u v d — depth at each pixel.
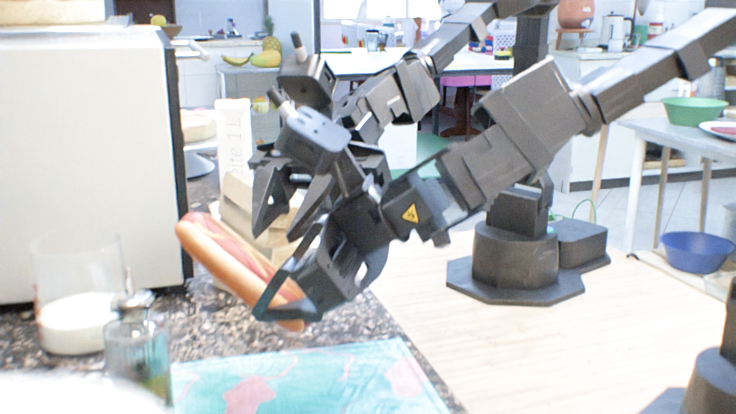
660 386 0.807
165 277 0.892
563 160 4.703
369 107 0.793
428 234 0.564
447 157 0.524
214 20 7.562
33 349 0.774
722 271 2.816
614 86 0.522
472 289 1.047
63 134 0.809
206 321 0.839
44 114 0.797
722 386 0.649
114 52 0.799
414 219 0.552
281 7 4.489
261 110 4.119
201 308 0.874
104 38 0.894
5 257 0.829
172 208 0.870
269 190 0.698
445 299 1.035
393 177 4.211
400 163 4.405
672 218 4.220
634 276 1.118
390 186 0.567
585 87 0.537
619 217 4.239
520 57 1.009
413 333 0.932
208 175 1.507
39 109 0.794
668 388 0.785
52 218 0.832
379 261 0.591
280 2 4.504
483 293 1.033
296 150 0.543
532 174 0.537
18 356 0.759
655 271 1.138
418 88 0.831
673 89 4.676
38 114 0.795
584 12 4.562
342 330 0.816
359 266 0.561
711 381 0.658
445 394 0.686
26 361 0.748
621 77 0.524
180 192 0.871
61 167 0.818
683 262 2.773
